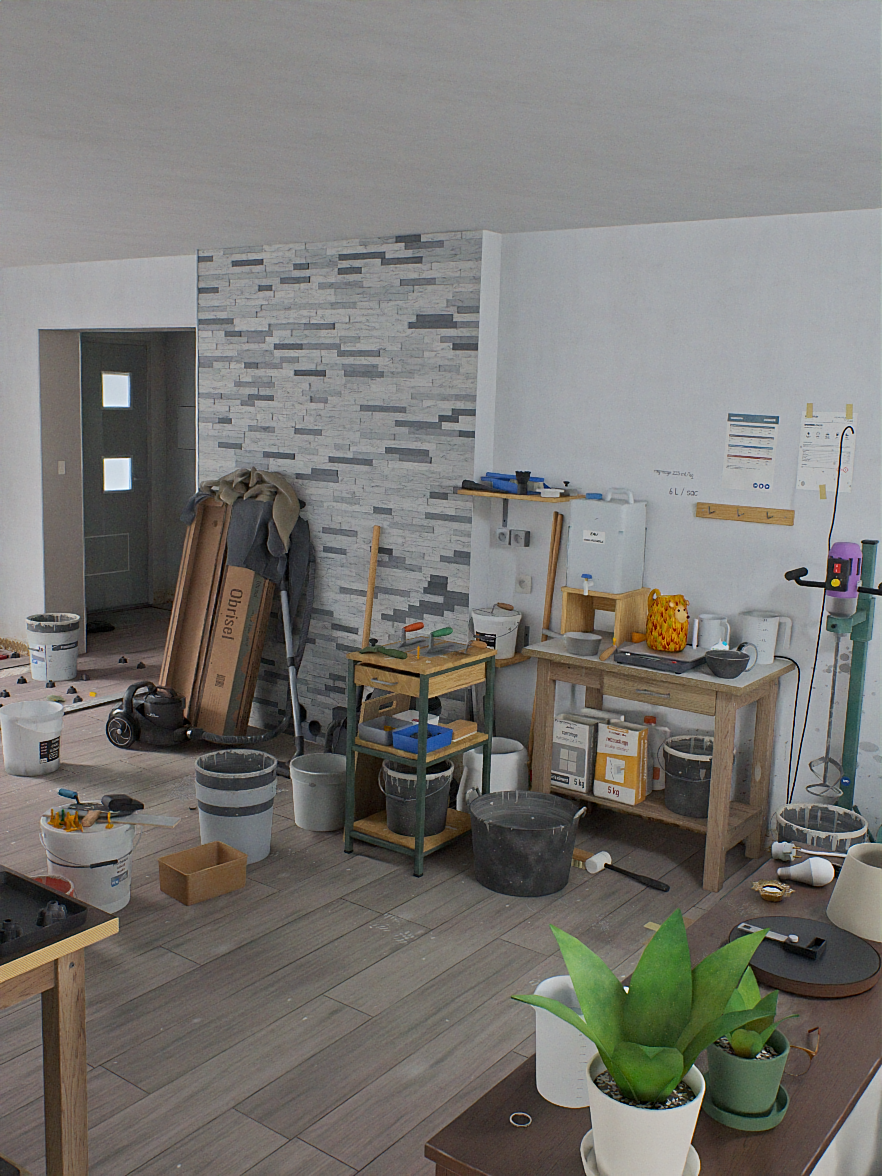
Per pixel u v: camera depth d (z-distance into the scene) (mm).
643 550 4742
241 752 4569
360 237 5369
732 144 3218
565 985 1687
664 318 4687
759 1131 1573
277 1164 2682
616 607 4624
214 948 3709
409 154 3492
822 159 3372
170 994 3418
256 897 4093
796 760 4566
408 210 4544
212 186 4152
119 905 3950
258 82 2735
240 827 4325
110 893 3906
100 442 8998
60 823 3892
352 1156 2718
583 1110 1606
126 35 2403
